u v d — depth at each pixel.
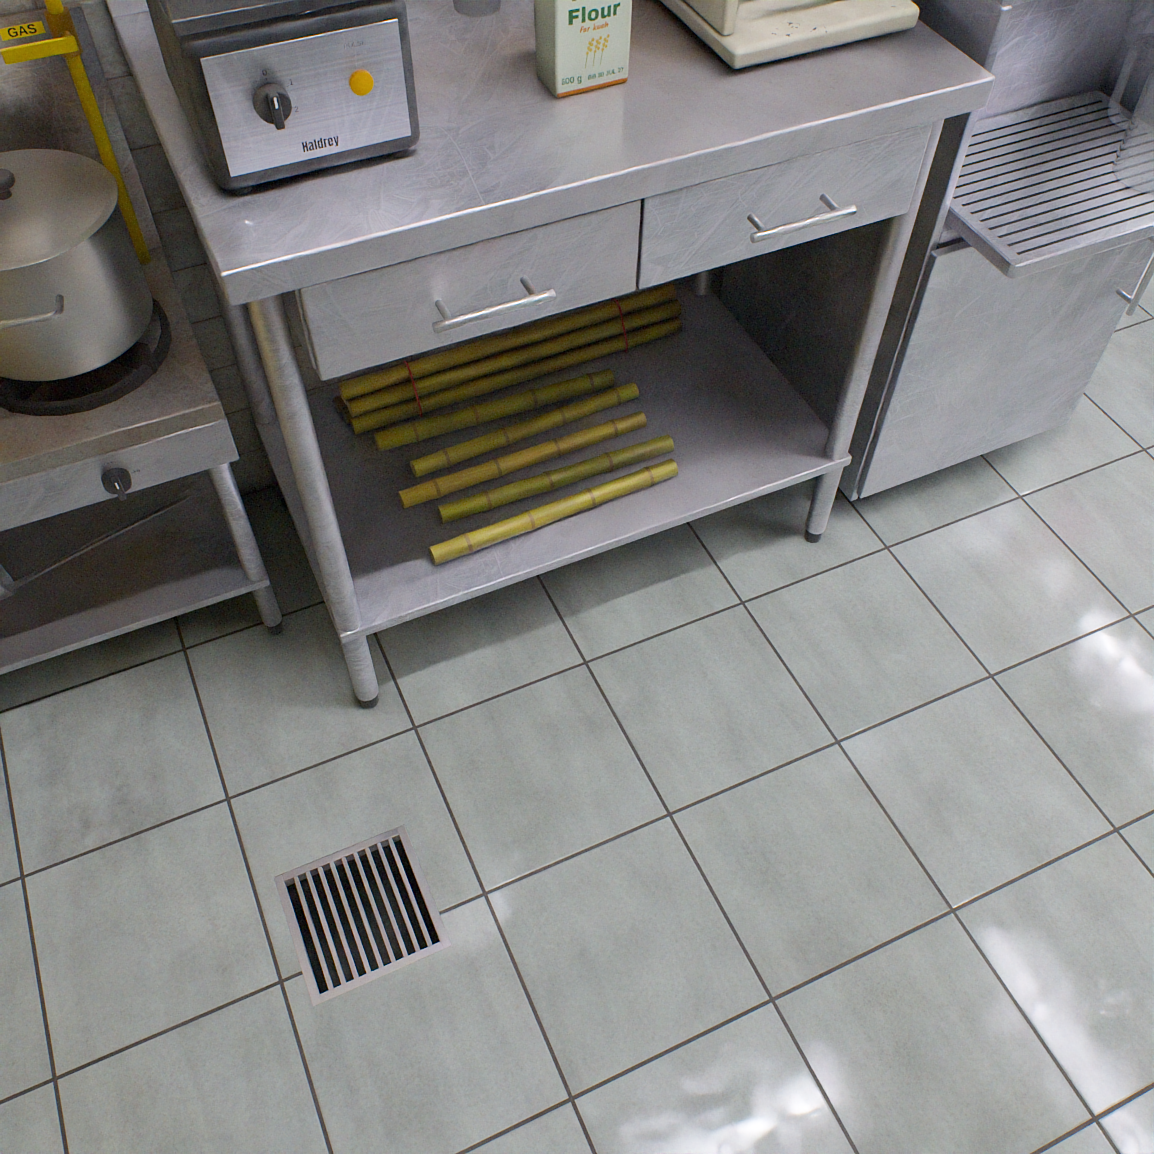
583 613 1.901
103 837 1.641
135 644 1.853
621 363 1.967
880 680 1.822
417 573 1.673
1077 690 1.814
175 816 1.663
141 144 1.511
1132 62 1.685
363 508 1.752
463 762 1.723
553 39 1.207
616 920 1.571
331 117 1.105
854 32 1.315
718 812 1.674
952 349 1.735
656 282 1.317
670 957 1.539
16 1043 1.462
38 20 1.336
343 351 1.195
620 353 1.984
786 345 2.010
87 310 1.324
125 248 1.354
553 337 1.927
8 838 1.639
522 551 1.701
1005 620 1.899
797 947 1.549
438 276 1.175
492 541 1.689
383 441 1.805
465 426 1.849
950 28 1.384
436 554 1.659
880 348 1.745
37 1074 1.439
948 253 1.558
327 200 1.135
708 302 2.074
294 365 1.219
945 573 1.961
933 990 1.514
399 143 1.159
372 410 1.841
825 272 1.817
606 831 1.654
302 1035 1.471
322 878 1.606
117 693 1.794
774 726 1.767
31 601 1.715
